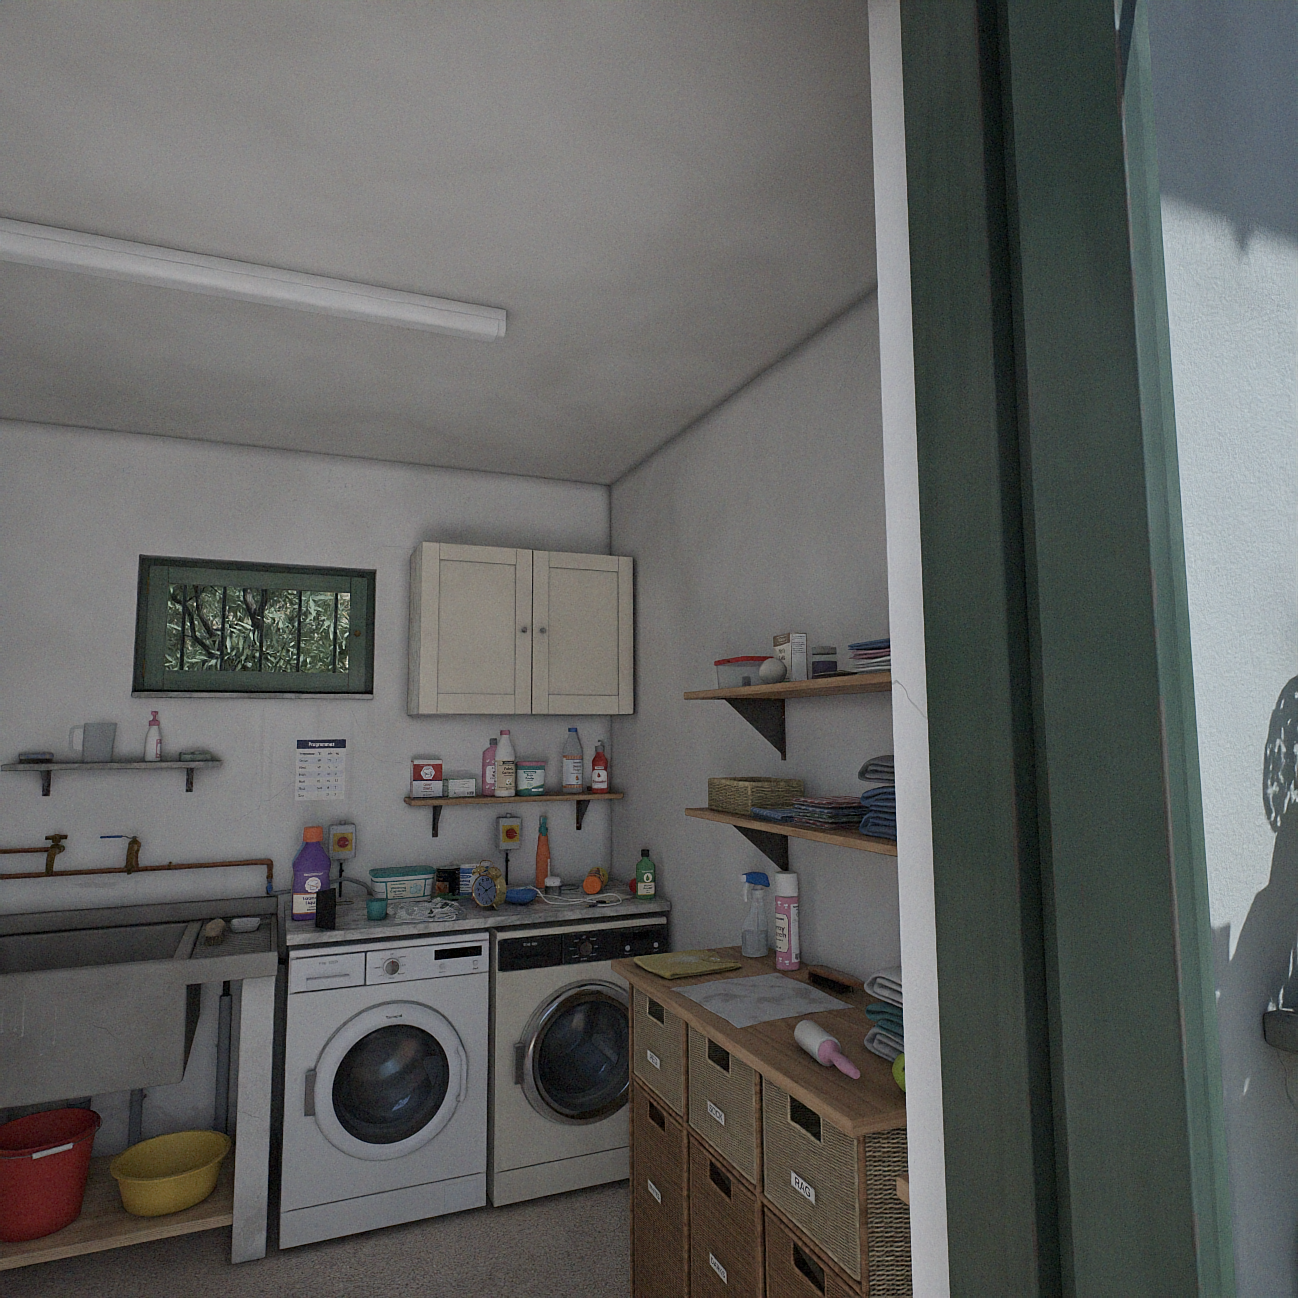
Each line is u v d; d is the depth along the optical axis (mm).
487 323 2185
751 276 2052
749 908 2570
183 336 2344
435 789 3278
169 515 3114
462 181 1693
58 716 2927
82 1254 2528
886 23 727
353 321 2264
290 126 1537
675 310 2216
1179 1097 403
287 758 3187
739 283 2084
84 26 1317
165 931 2922
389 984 2699
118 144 1581
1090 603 450
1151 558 427
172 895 3005
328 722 3252
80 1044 2351
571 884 3406
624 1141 2916
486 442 3213
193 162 1632
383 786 3306
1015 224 552
